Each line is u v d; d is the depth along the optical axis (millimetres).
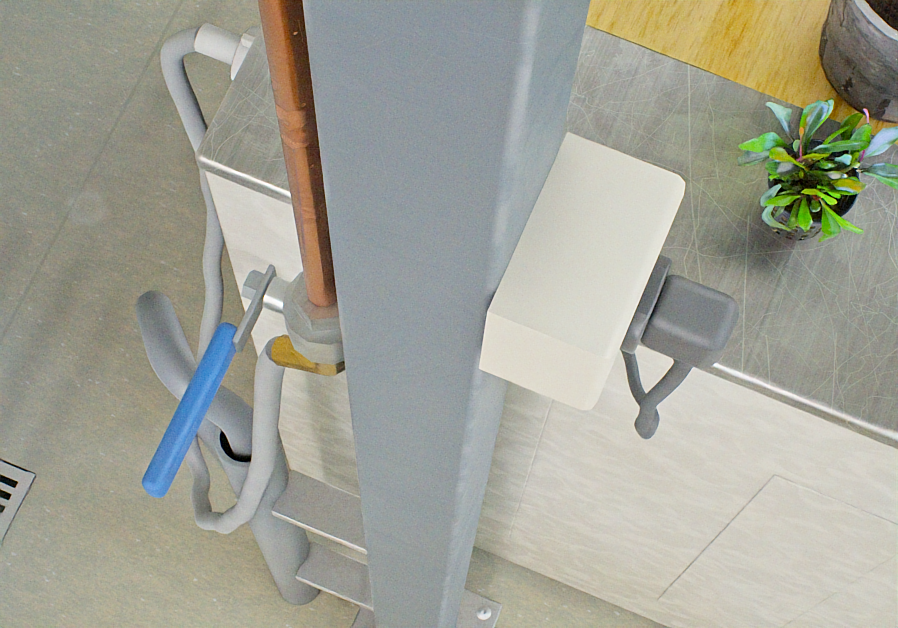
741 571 1403
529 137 482
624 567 1577
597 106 1024
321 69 465
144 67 1950
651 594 1640
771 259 999
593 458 1271
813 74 1034
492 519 1607
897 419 973
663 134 1020
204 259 1434
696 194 1010
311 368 870
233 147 1010
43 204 1898
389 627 1511
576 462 1301
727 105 1027
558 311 581
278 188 1004
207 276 1450
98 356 1850
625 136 1019
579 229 590
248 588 1782
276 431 1045
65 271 1877
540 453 1319
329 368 854
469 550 1288
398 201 534
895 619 1352
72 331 1857
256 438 1051
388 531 1074
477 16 401
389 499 978
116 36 1960
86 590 1776
